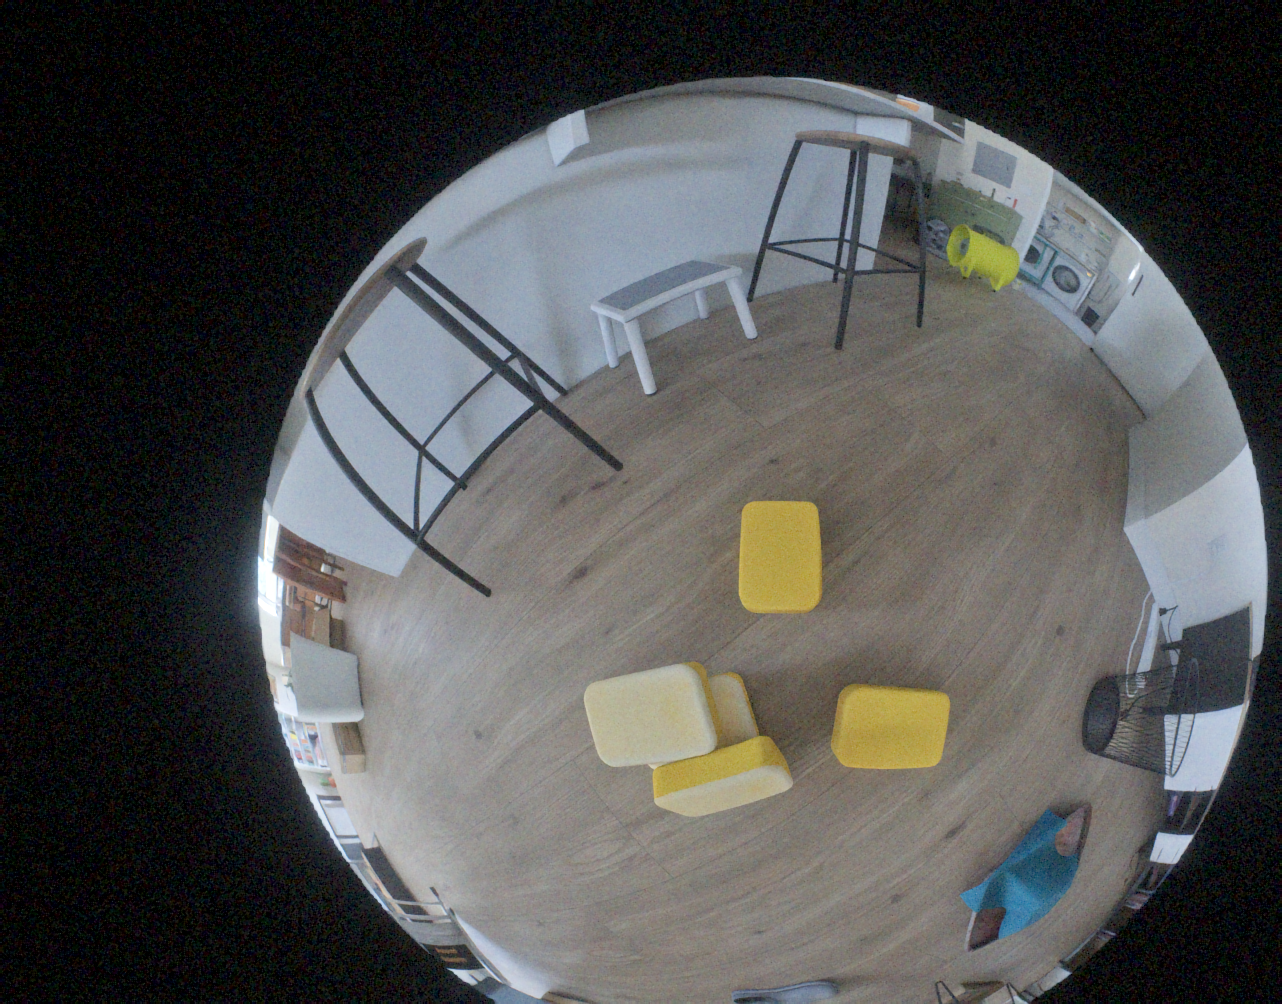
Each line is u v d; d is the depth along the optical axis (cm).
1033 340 77.6
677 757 31.9
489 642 46.4
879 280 82.7
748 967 25.8
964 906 27.7
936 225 95.3
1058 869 20.9
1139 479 47.4
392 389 20.9
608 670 45.1
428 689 42.9
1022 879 23.8
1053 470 54.6
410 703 41.3
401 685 42.5
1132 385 73.3
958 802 36.7
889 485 52.8
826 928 29.9
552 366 55.2
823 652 45.3
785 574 43.1
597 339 57.9
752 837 37.2
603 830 36.9
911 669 44.0
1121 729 31.3
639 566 49.7
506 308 32.3
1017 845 31.3
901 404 58.8
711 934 29.8
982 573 47.8
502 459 59.5
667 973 23.6
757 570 43.4
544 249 25.5
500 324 34.6
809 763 40.7
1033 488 52.9
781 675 44.5
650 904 32.0
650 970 23.5
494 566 50.9
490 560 51.4
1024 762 37.3
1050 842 28.8
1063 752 36.4
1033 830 30.3
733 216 41.7
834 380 60.9
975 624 45.4
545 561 50.7
